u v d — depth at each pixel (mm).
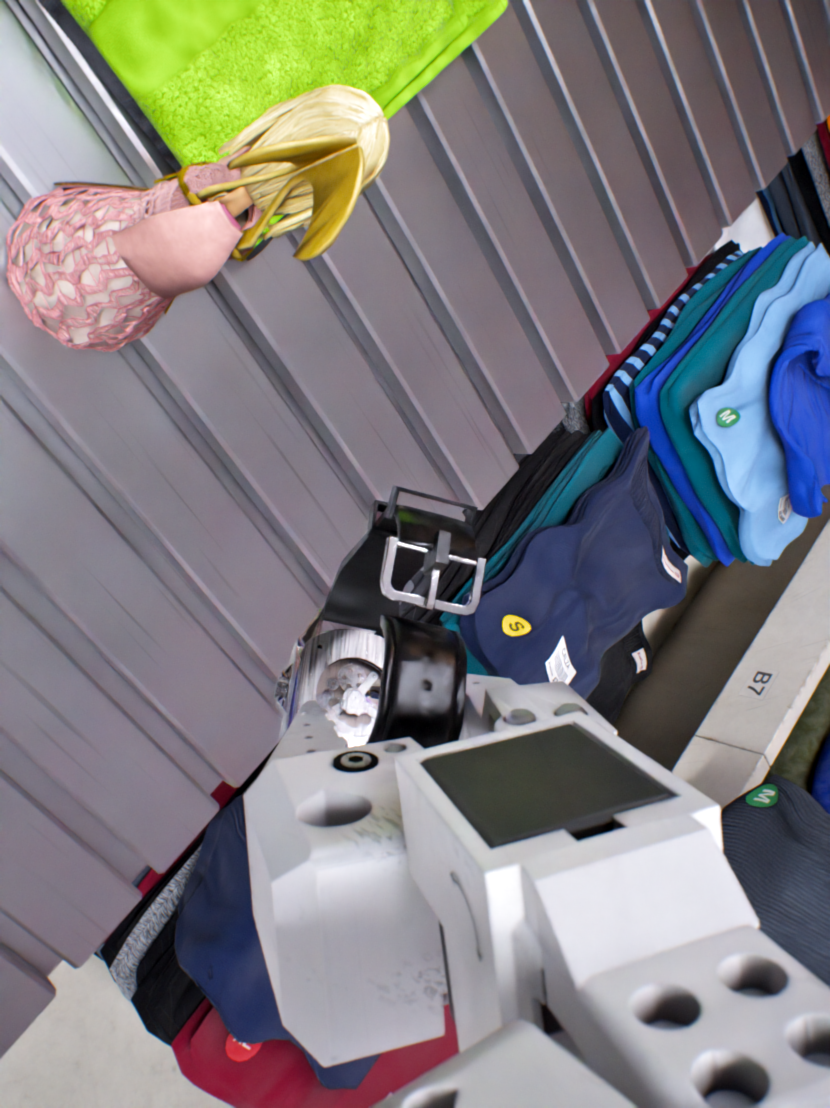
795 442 865
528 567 729
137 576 308
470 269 386
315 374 344
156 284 227
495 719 185
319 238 183
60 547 292
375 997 141
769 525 881
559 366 425
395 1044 144
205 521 322
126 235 220
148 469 307
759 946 95
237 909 568
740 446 833
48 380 285
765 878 638
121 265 245
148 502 308
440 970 144
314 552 350
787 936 607
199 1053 552
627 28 433
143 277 228
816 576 901
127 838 314
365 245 353
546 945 99
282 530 346
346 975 139
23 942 307
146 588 310
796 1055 80
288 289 334
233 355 323
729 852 669
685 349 854
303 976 140
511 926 104
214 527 324
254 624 337
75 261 253
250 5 291
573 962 94
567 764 125
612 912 98
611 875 100
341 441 354
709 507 881
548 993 101
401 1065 649
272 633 342
